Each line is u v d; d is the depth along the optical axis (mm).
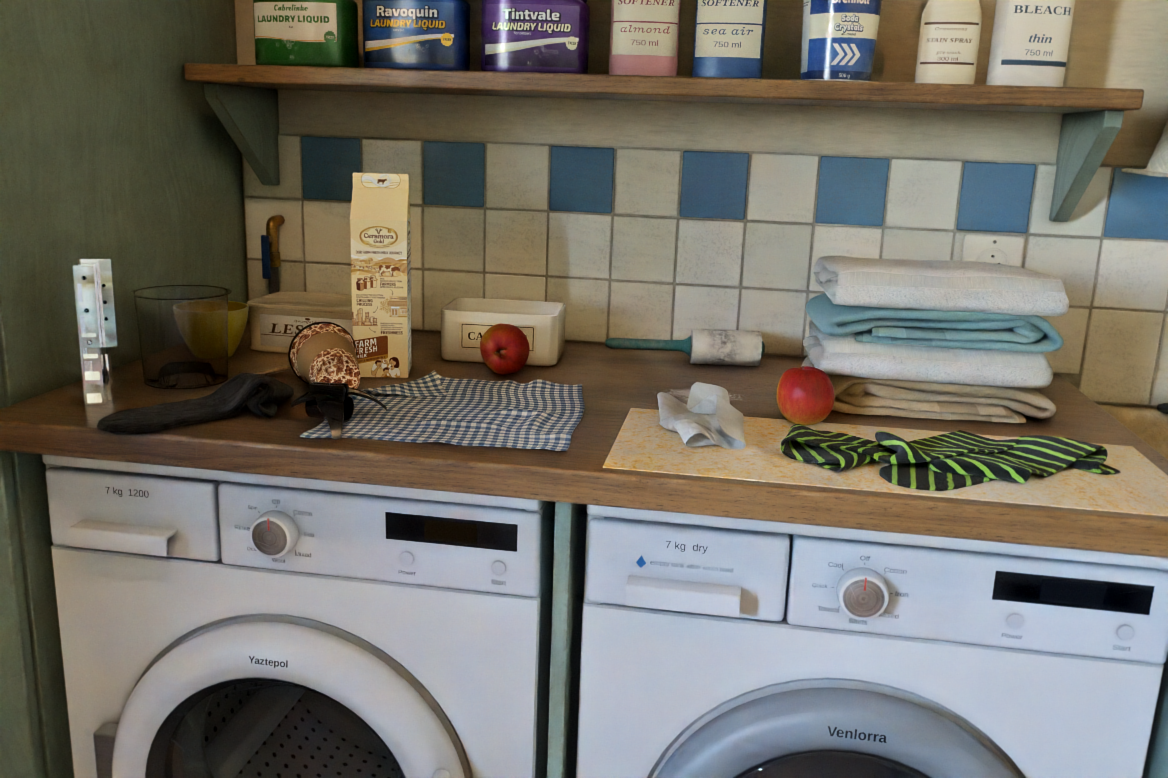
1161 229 1457
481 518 1110
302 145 1636
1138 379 1510
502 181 1597
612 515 1087
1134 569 1011
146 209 1414
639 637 1117
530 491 1027
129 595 1214
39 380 1224
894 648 1071
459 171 1604
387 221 1312
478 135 1596
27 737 1263
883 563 1047
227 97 1477
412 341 1597
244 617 1204
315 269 1683
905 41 1463
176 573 1196
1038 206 1476
